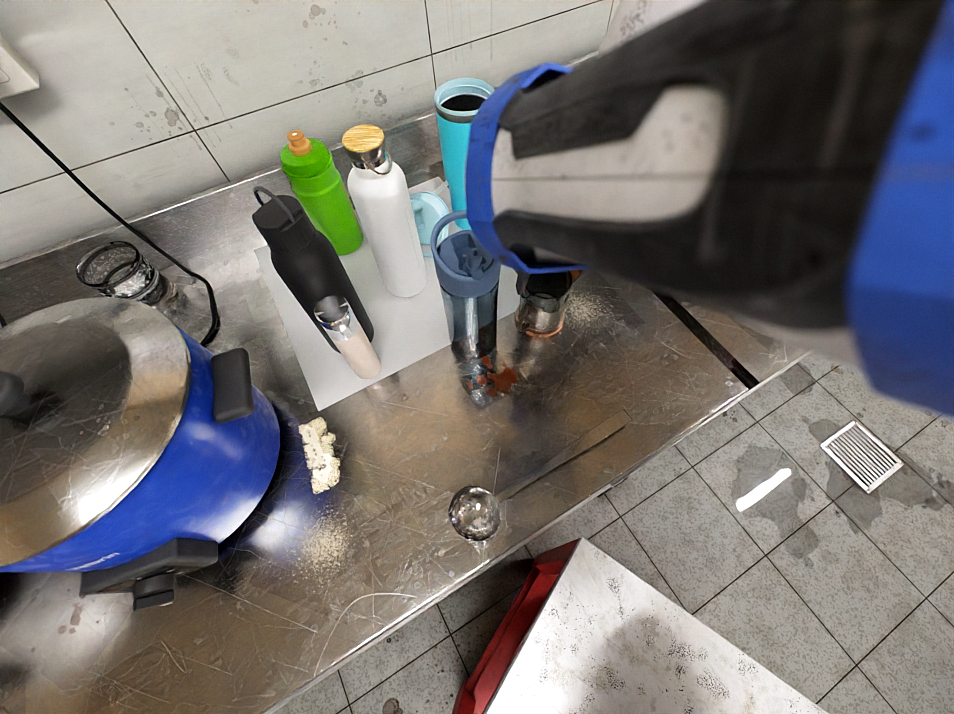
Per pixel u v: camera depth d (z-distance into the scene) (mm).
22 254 617
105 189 608
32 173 552
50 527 309
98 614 464
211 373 421
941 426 1372
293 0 554
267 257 721
